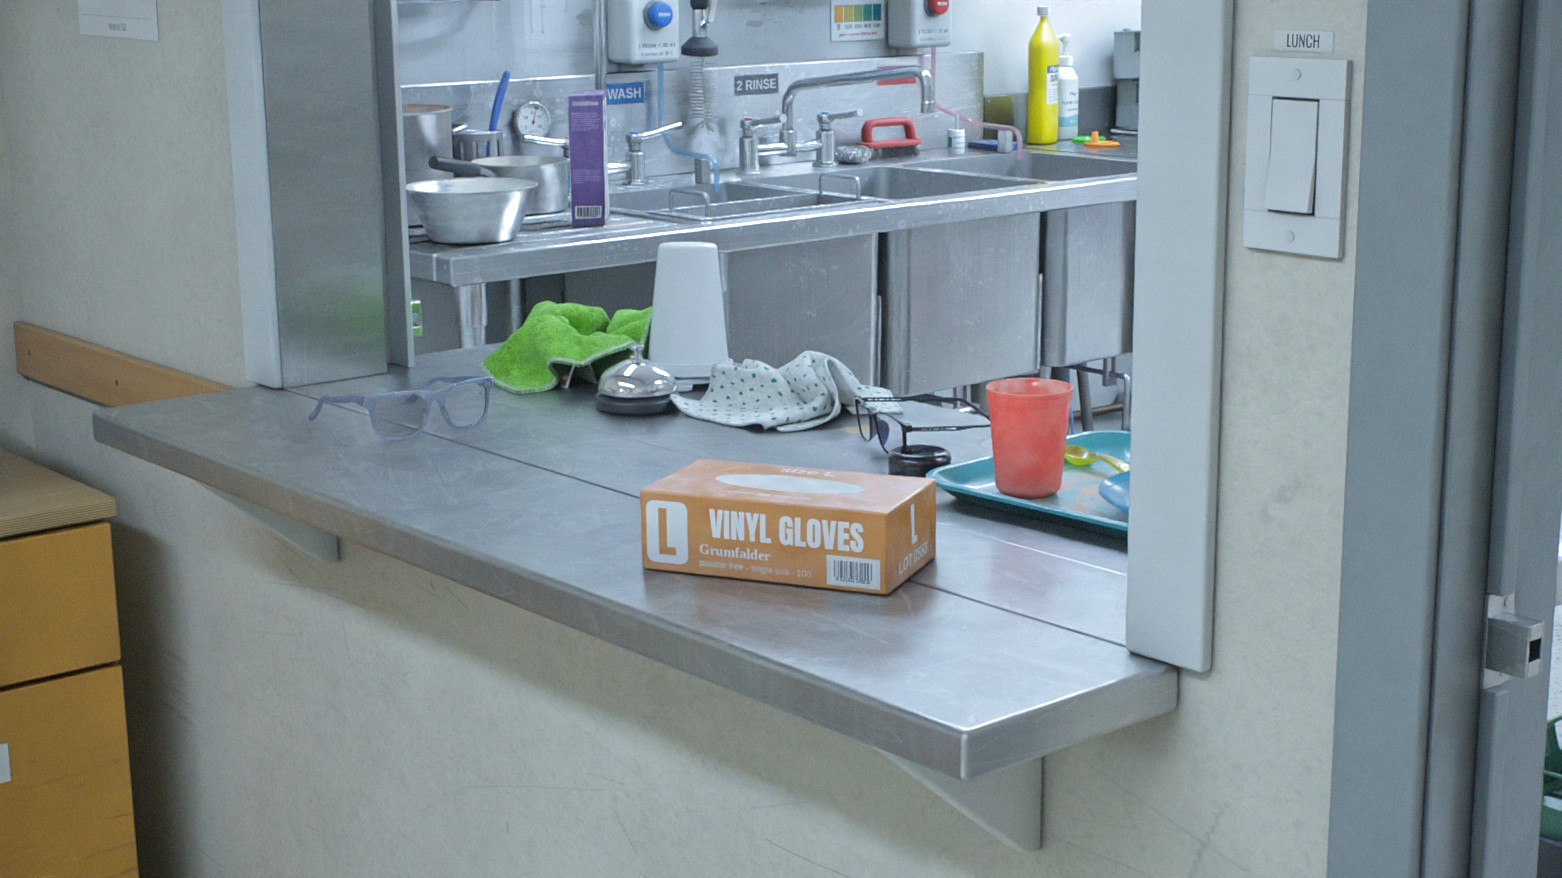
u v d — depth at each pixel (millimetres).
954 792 1512
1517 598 1350
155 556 2688
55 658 2523
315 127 2333
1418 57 1240
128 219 2600
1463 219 1247
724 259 3650
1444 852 1343
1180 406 1407
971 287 4098
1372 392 1298
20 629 2490
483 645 2133
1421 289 1262
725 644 1505
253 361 2380
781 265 3788
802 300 3833
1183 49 1362
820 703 1432
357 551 2297
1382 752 1331
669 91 4346
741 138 4361
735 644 1501
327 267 2369
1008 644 1494
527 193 3473
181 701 2695
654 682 1923
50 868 2560
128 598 2770
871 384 3976
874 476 1697
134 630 2771
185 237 2492
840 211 3795
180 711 2701
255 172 2311
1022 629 1526
